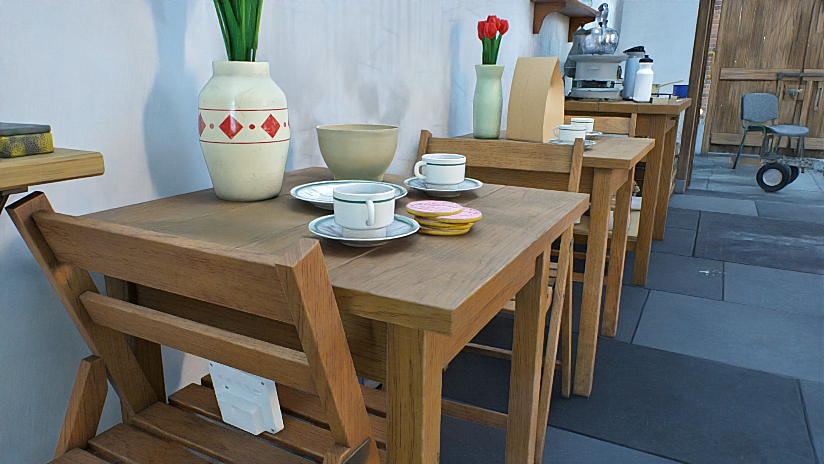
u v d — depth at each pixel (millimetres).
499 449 1540
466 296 564
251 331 753
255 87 917
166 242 577
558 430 1627
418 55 1784
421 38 1787
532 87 1879
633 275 2769
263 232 780
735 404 1771
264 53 1192
